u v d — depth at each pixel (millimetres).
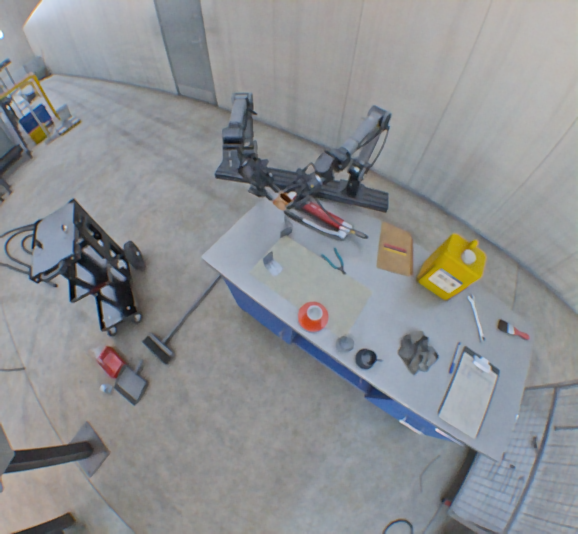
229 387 1539
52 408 1323
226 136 722
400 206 2342
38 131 3040
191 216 2213
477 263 767
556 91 885
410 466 1285
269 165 2569
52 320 1667
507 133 1381
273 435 1402
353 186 1119
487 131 1490
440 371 821
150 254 2009
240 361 1625
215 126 2974
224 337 1700
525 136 1287
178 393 1498
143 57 3163
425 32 1220
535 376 1518
